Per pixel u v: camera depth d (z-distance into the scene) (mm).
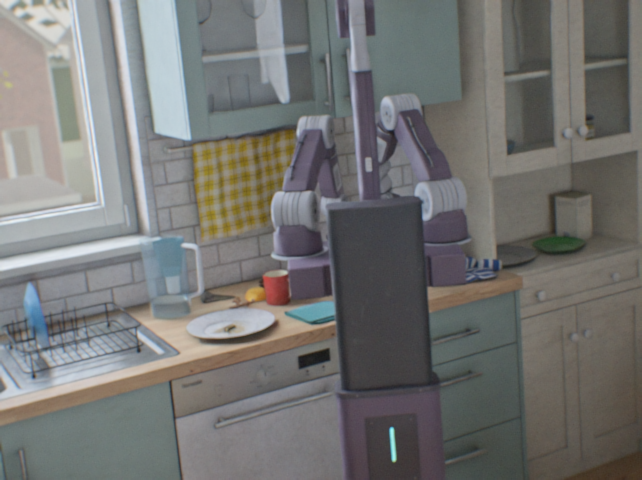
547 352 3626
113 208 3297
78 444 2628
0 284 3063
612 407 3825
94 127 3225
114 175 3281
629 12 3545
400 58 3207
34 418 2562
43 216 3196
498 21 3282
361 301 2379
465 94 3421
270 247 3472
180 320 3083
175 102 2966
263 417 2878
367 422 2431
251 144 3291
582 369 3710
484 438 3285
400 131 2665
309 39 3048
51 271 3130
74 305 3176
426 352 2416
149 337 2940
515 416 3334
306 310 3036
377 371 2420
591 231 3909
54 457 2603
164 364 2711
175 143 3248
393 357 2413
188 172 3285
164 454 2749
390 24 3169
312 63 3063
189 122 2904
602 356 3758
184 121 2928
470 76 3378
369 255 2355
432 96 3287
